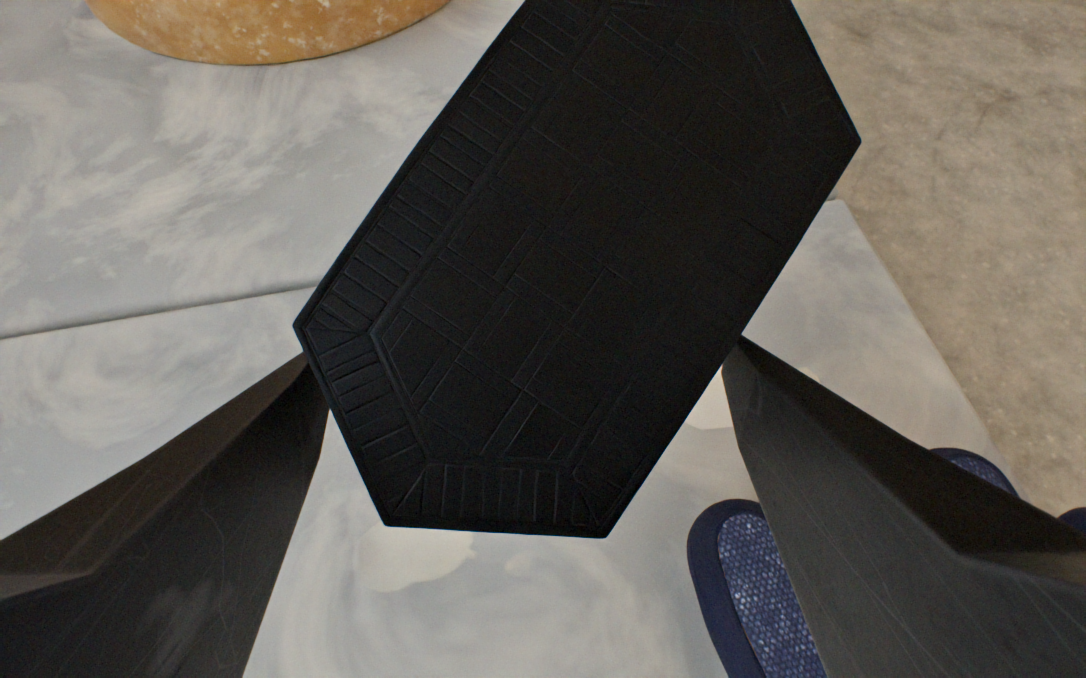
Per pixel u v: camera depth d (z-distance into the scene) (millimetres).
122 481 75
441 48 324
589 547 193
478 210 97
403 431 94
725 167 100
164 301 244
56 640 57
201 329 236
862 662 78
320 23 305
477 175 98
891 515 69
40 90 311
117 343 234
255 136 291
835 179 101
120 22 315
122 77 315
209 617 80
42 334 237
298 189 273
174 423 216
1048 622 51
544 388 96
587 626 181
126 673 66
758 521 173
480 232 97
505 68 99
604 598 185
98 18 336
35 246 259
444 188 97
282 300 243
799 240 100
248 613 89
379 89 308
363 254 96
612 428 96
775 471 95
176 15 295
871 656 76
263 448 90
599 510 95
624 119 100
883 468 73
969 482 70
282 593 187
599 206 99
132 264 253
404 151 285
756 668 155
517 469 95
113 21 319
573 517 95
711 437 211
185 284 247
